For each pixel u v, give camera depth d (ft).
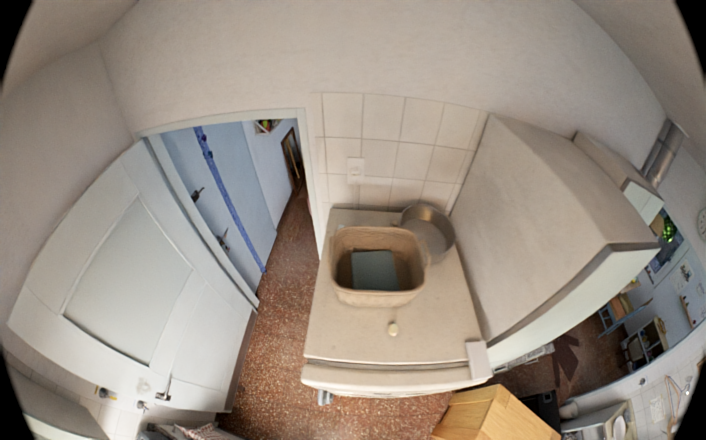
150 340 2.372
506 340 1.493
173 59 1.596
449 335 1.691
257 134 6.789
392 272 2.037
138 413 1.805
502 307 1.556
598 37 0.922
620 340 4.435
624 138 1.490
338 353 1.602
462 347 1.604
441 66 1.686
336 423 4.682
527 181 1.347
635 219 0.761
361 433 4.507
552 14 1.045
